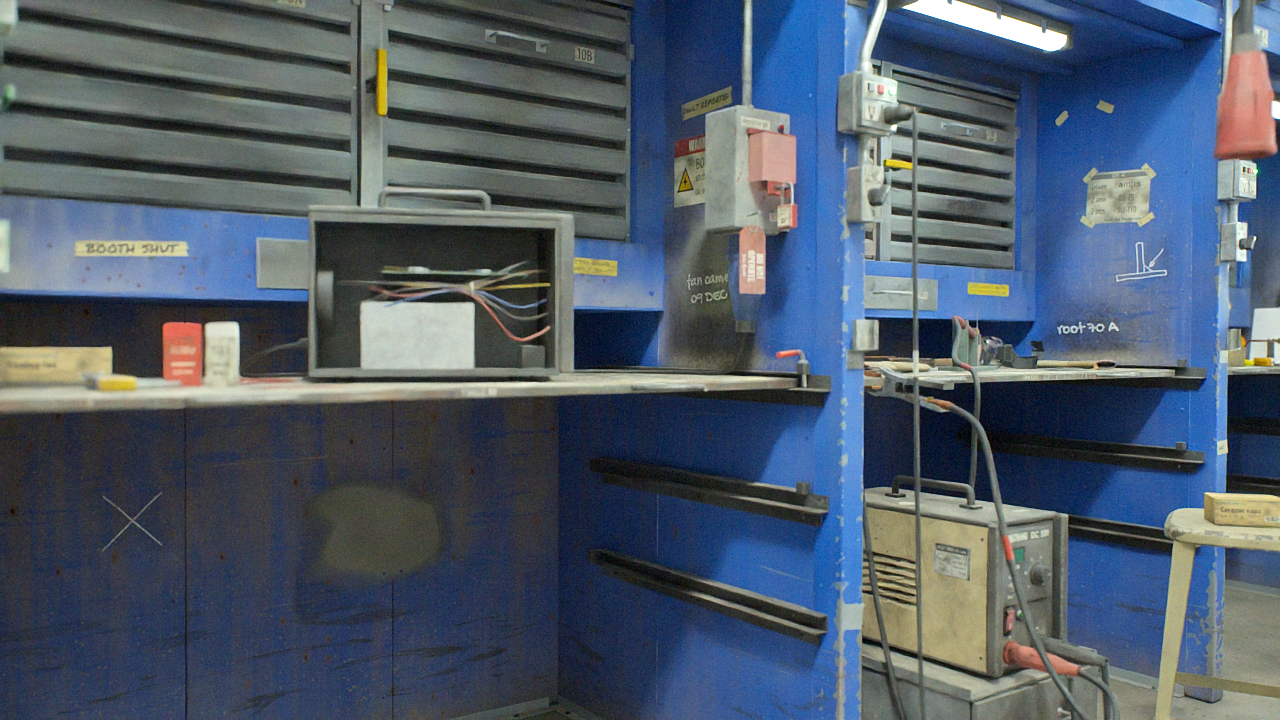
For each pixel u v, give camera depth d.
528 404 2.700
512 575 2.680
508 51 2.143
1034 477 3.233
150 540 2.170
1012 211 3.170
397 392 1.526
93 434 2.104
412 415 2.511
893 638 2.110
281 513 2.329
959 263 3.026
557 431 2.754
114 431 2.127
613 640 2.553
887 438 3.528
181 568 2.207
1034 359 2.810
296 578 2.351
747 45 2.028
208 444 2.235
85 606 2.100
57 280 1.650
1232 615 3.720
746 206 1.977
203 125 1.806
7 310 2.012
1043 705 1.958
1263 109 1.431
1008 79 3.120
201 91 1.827
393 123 1.995
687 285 2.307
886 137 2.808
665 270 2.373
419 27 2.023
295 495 2.347
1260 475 4.054
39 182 1.648
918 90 2.903
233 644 2.272
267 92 1.870
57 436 2.066
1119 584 3.010
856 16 1.931
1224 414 2.805
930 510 2.055
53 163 1.695
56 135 1.661
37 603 2.050
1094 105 3.064
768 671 2.099
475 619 2.620
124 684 2.145
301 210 1.894
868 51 1.908
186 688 2.217
